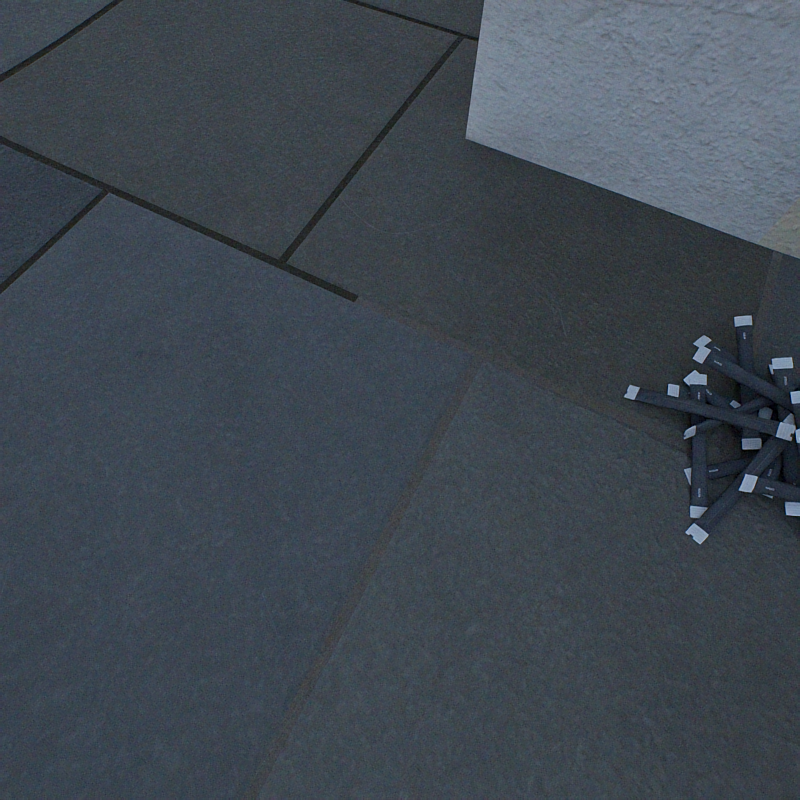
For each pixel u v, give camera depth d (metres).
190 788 0.305
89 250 0.484
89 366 0.429
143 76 0.600
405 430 0.406
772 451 0.366
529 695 0.327
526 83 0.478
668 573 0.360
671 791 0.308
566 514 0.378
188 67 0.608
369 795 0.304
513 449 0.400
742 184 0.458
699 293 0.468
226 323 0.449
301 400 0.417
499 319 0.454
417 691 0.328
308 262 0.480
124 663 0.333
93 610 0.347
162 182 0.524
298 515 0.376
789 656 0.339
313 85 0.595
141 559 0.362
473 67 0.612
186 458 0.395
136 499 0.380
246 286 0.467
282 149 0.547
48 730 0.319
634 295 0.466
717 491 0.387
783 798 0.311
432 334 0.448
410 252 0.487
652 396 0.409
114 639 0.339
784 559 0.365
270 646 0.338
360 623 0.345
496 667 0.334
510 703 0.325
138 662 0.333
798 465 0.364
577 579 0.358
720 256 0.487
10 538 0.367
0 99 0.575
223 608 0.348
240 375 0.427
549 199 0.518
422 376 0.428
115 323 0.448
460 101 0.584
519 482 0.388
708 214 0.494
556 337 0.446
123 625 0.343
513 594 0.354
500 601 0.352
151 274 0.472
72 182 0.523
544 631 0.344
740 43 0.385
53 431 0.404
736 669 0.335
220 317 0.452
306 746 0.314
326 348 0.439
